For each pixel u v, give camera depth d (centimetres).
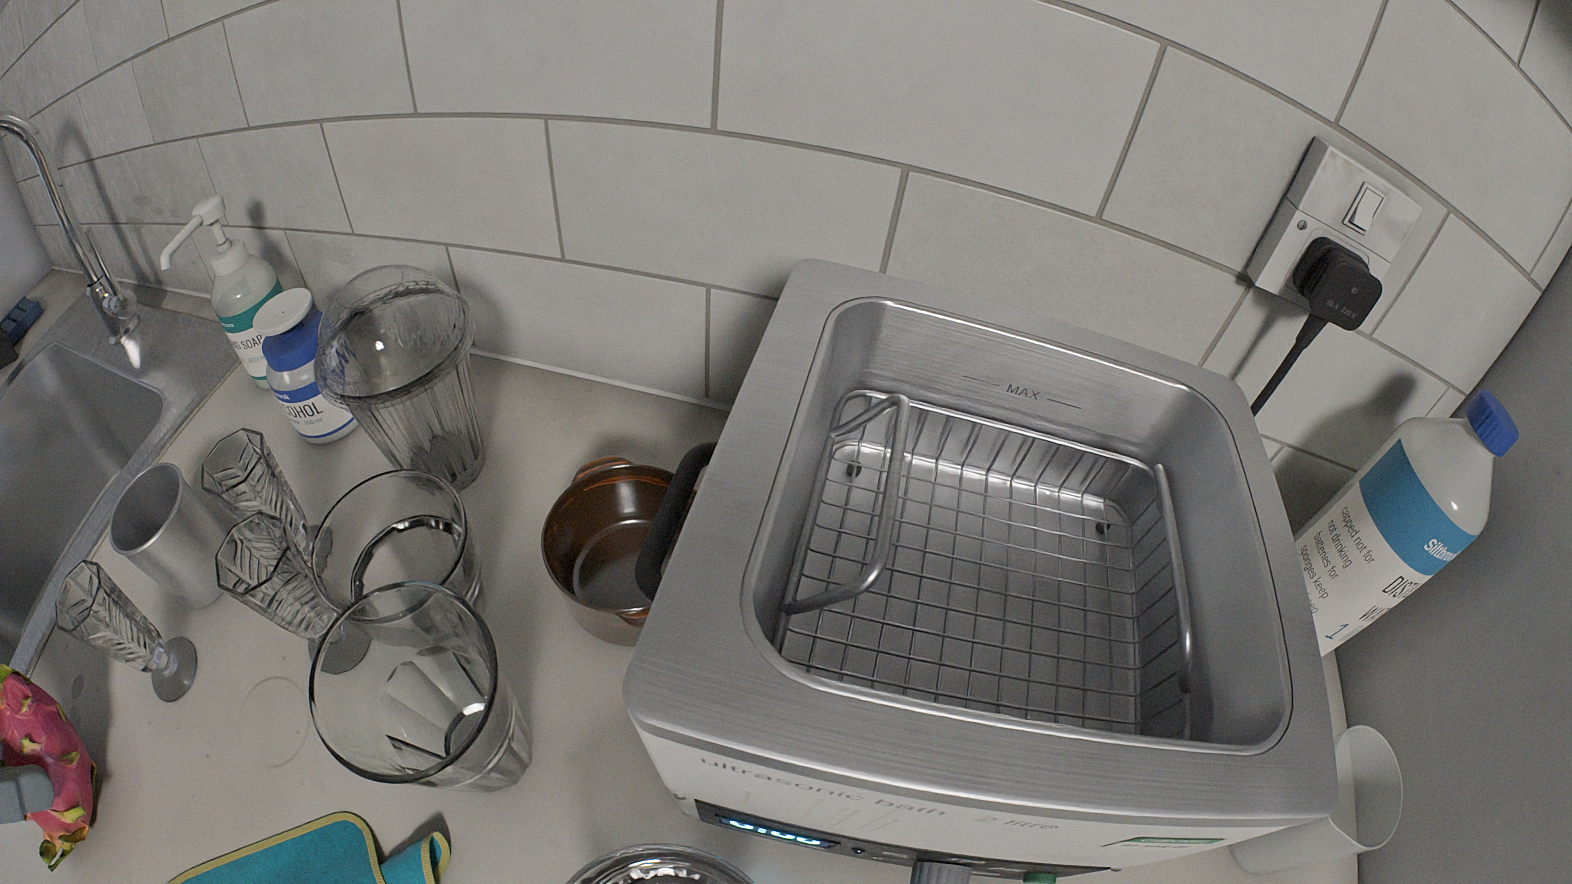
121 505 24.1
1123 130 23.5
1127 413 22.1
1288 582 15.1
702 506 15.1
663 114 28.5
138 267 48.1
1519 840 11.7
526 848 24.5
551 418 42.0
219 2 22.9
